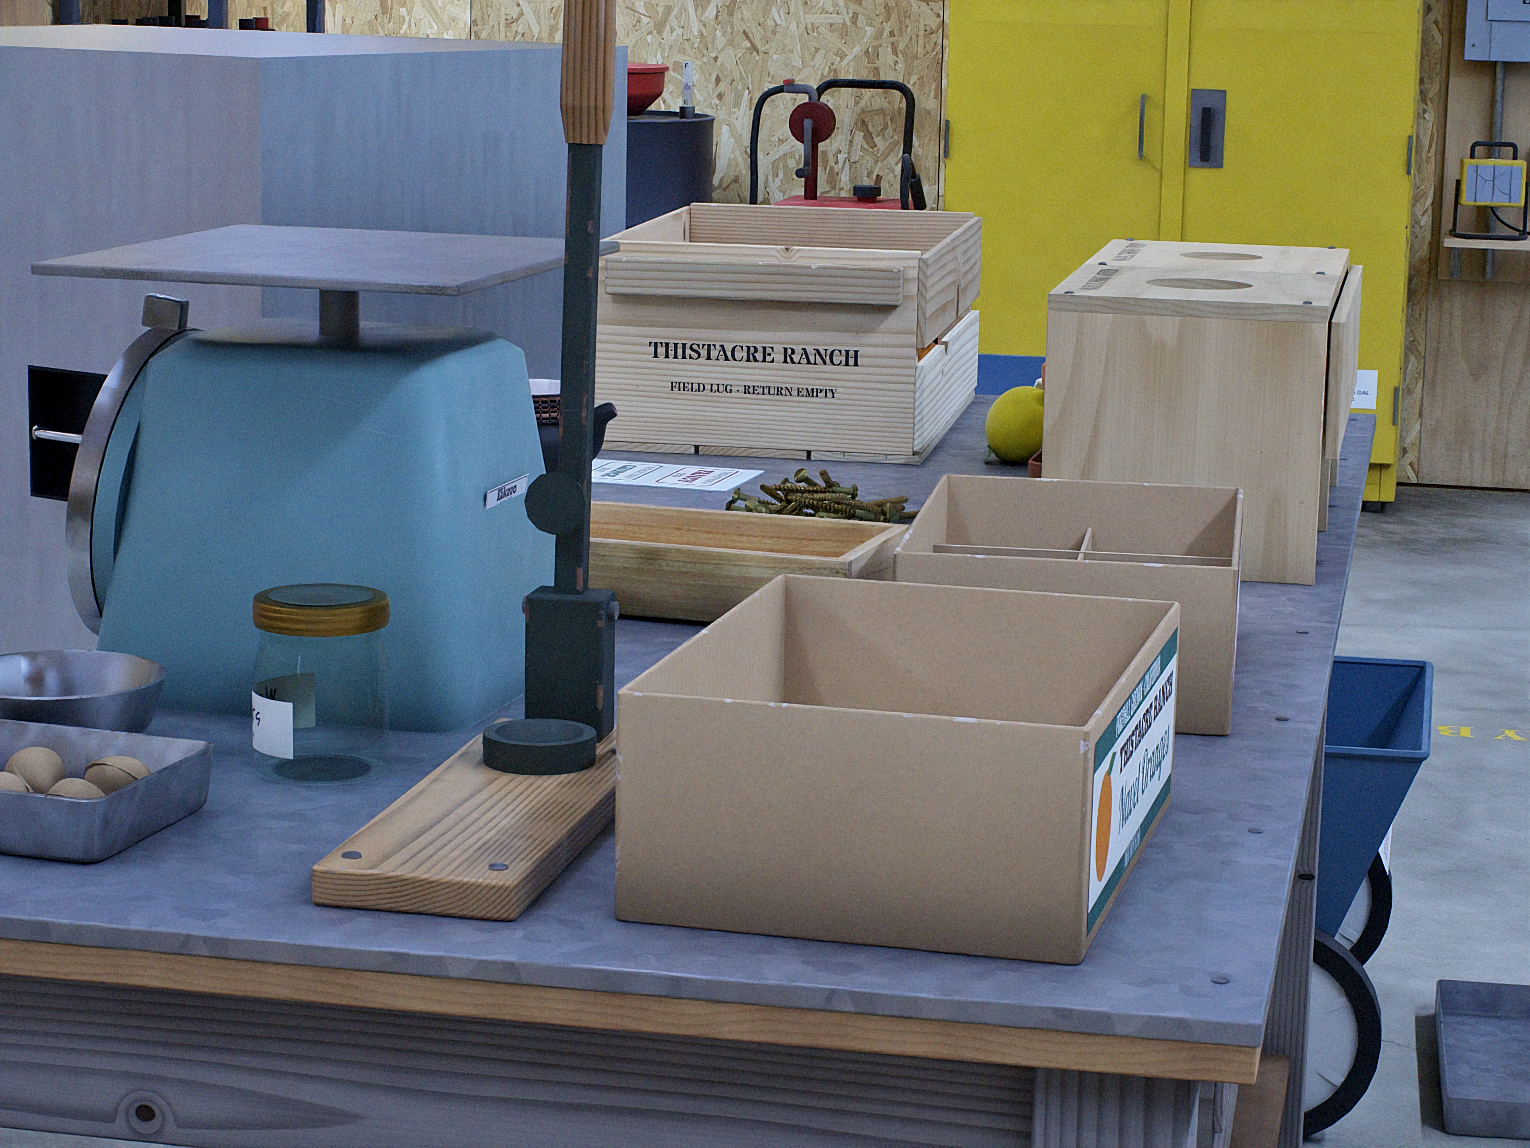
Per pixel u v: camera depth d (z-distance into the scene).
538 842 1.584
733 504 2.542
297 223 3.500
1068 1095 1.466
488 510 1.922
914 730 1.474
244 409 1.889
